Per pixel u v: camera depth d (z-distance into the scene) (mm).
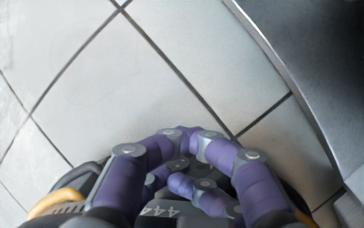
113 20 362
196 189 173
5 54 398
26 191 495
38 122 431
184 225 51
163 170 200
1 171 492
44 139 440
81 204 230
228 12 341
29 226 187
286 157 396
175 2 345
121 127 412
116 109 404
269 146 394
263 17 176
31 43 386
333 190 407
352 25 163
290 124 379
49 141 441
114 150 132
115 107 403
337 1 159
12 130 447
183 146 166
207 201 162
